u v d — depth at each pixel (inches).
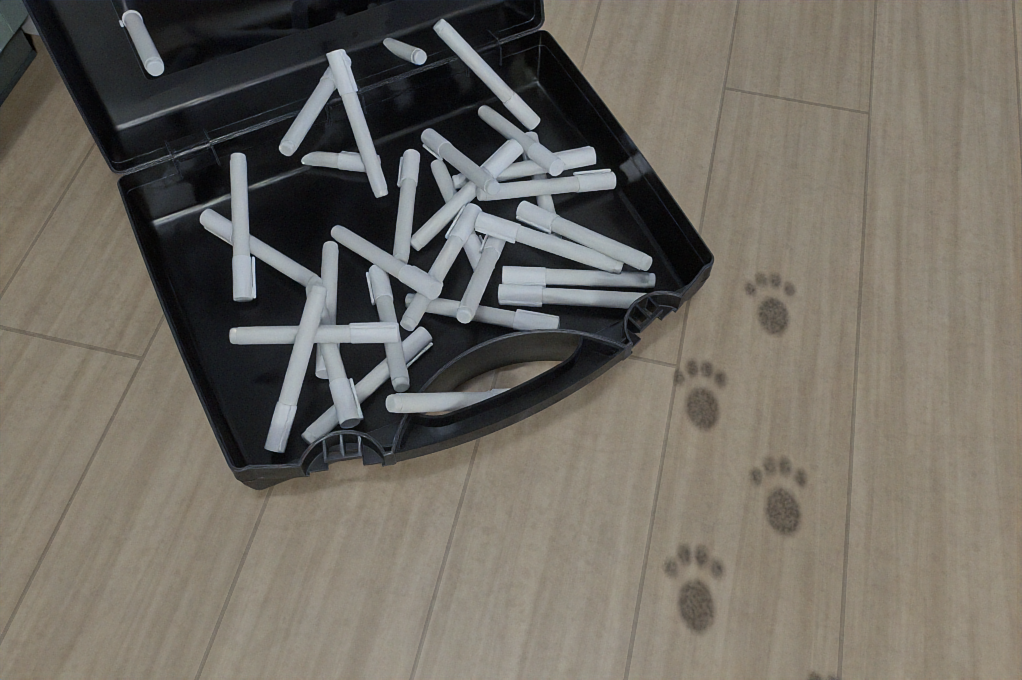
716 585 27.41
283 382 30.61
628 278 32.17
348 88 33.04
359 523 28.28
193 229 33.76
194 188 33.65
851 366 31.20
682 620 26.88
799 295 32.63
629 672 26.14
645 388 30.71
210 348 31.24
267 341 29.50
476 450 29.54
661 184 31.83
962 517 28.54
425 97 35.53
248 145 33.32
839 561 27.80
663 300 29.87
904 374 31.06
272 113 33.39
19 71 37.41
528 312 31.46
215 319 31.82
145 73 32.77
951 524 28.42
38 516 28.32
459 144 35.94
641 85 37.76
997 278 33.07
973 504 28.75
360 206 34.36
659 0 40.36
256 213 34.16
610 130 33.97
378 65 34.94
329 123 34.21
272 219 34.02
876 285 32.87
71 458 29.29
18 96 37.17
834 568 27.70
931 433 29.97
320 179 35.00
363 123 33.49
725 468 29.29
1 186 34.83
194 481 28.93
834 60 38.58
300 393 30.41
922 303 32.50
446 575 27.50
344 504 28.59
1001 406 30.48
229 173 33.89
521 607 27.04
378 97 34.43
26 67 37.77
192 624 26.72
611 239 31.77
